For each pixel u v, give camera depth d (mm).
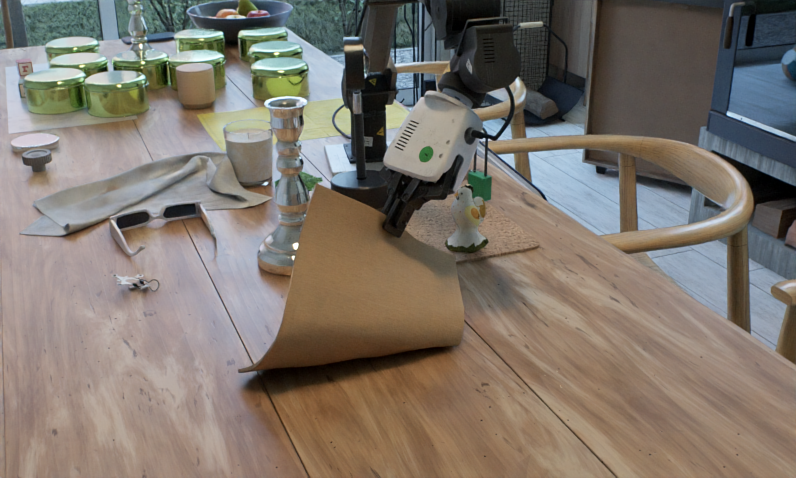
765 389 970
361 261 1044
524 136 2264
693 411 935
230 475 846
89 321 1115
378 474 847
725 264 2979
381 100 1578
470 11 1077
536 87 4927
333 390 975
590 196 3539
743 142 2931
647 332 1083
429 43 4617
